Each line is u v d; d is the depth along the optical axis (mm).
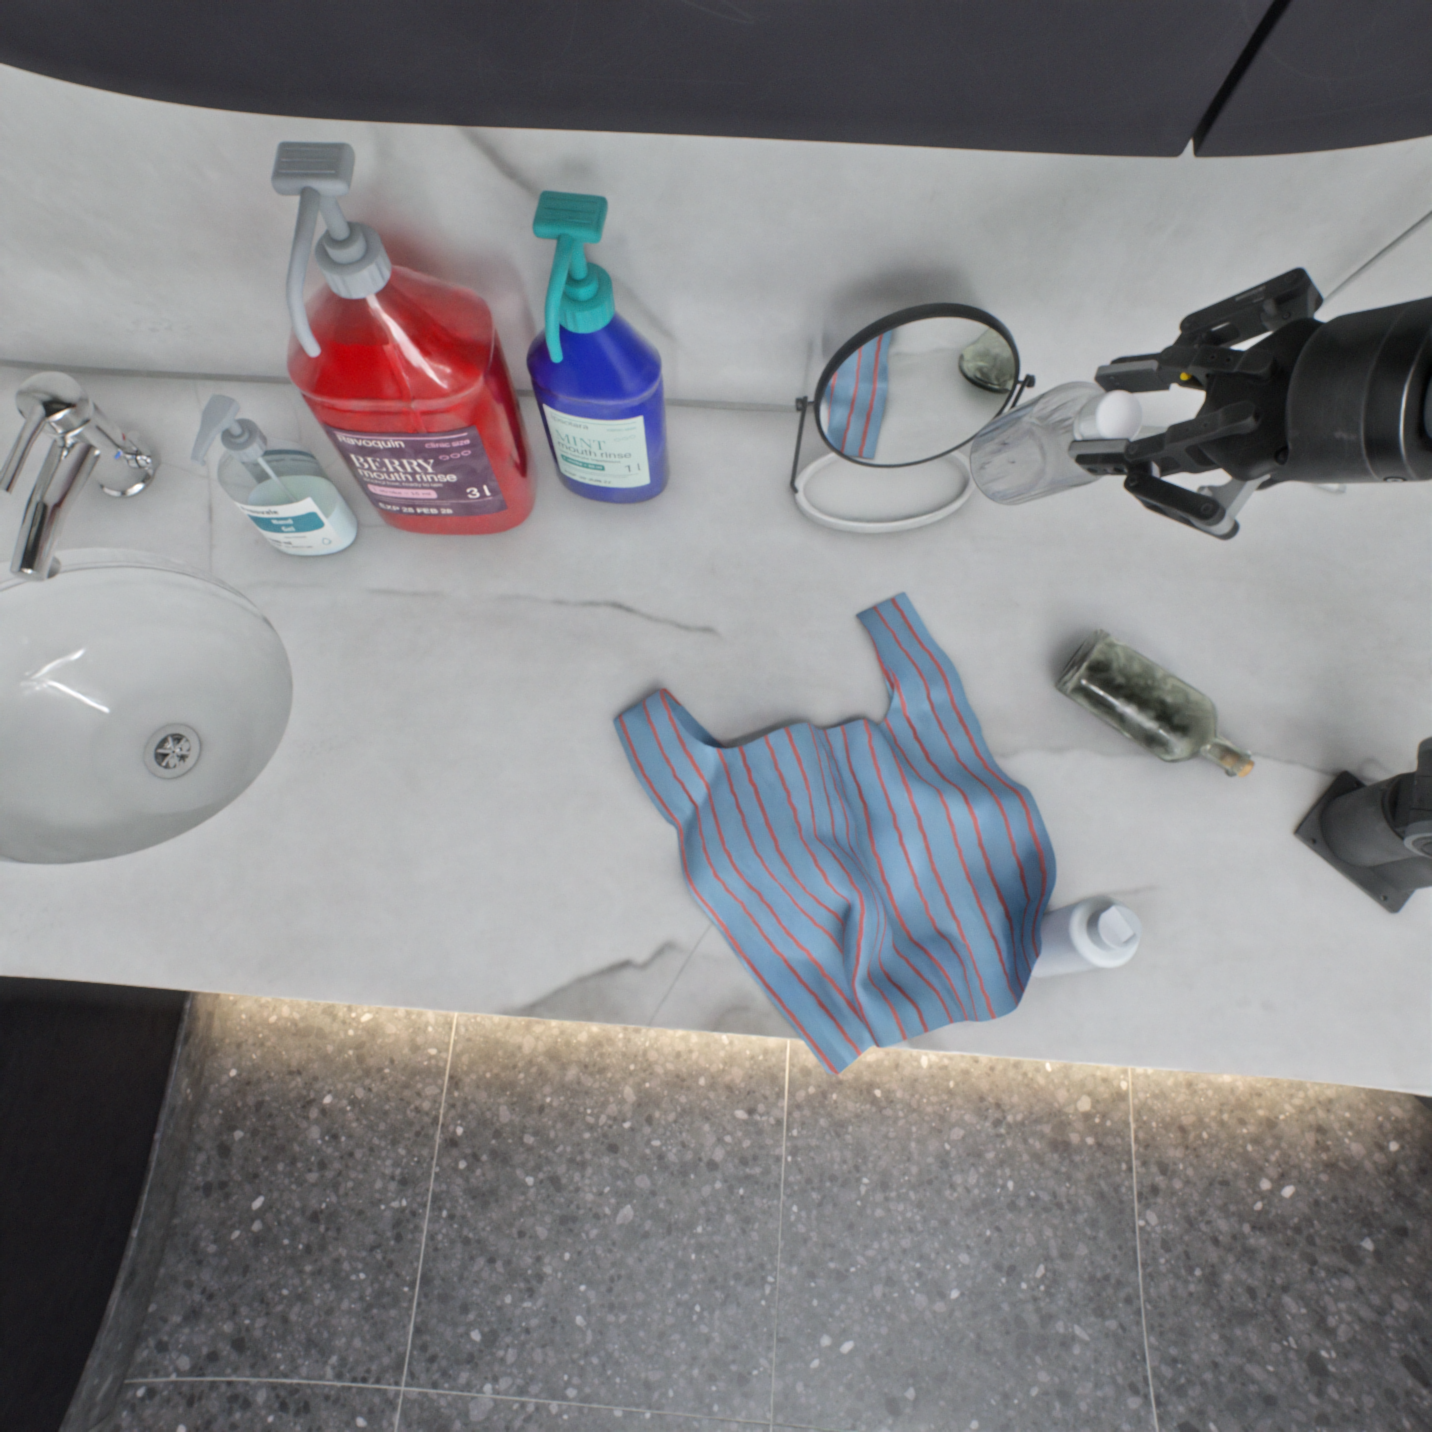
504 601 909
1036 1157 1630
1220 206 703
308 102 288
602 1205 1616
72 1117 1362
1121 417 528
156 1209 1569
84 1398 1472
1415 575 904
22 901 828
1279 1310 1560
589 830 840
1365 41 259
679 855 832
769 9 251
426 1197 1623
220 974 807
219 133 710
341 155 592
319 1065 1690
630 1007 795
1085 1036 783
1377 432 407
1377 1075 771
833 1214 1607
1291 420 431
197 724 1064
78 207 793
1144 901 816
